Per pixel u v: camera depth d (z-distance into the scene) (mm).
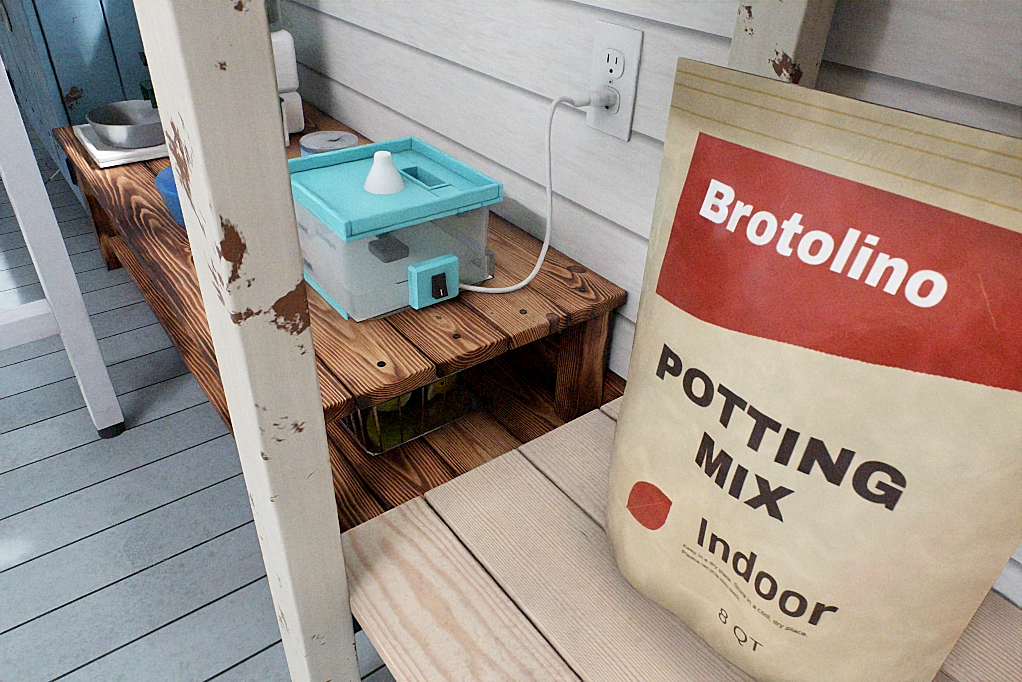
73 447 1000
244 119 320
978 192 319
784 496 397
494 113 989
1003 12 491
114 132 1155
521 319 810
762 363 388
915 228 337
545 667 485
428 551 562
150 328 1251
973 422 330
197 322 782
